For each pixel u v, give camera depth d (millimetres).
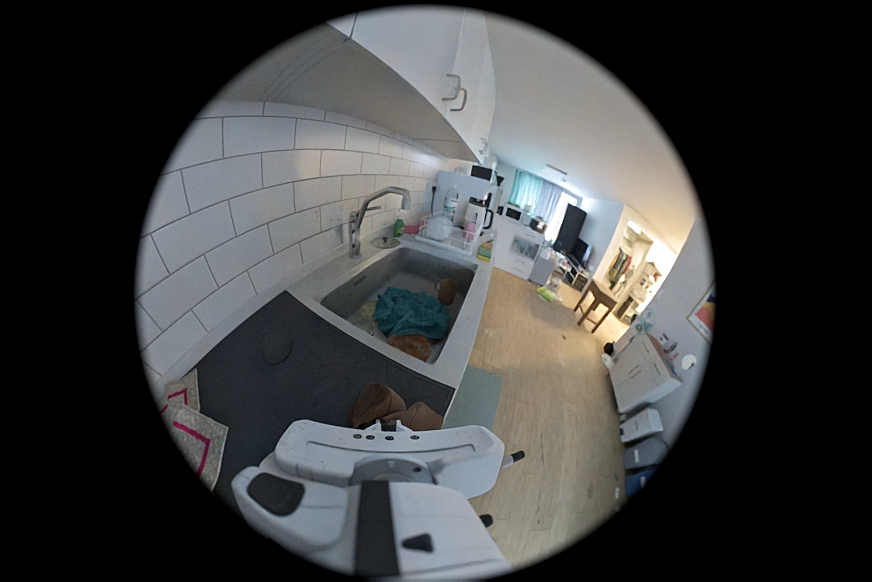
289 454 60
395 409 191
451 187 1193
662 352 518
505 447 773
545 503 363
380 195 481
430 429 221
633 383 719
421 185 1043
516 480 560
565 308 2244
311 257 525
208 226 152
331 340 354
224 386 165
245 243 269
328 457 74
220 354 210
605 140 554
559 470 540
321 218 495
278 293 426
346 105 251
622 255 2894
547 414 948
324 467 62
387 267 838
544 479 517
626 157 523
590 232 2812
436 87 219
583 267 2966
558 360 1410
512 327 1744
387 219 880
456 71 219
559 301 2381
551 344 1591
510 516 351
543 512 312
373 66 108
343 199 546
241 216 228
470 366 1311
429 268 894
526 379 1235
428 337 614
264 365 250
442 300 817
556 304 2285
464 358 378
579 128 656
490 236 1226
